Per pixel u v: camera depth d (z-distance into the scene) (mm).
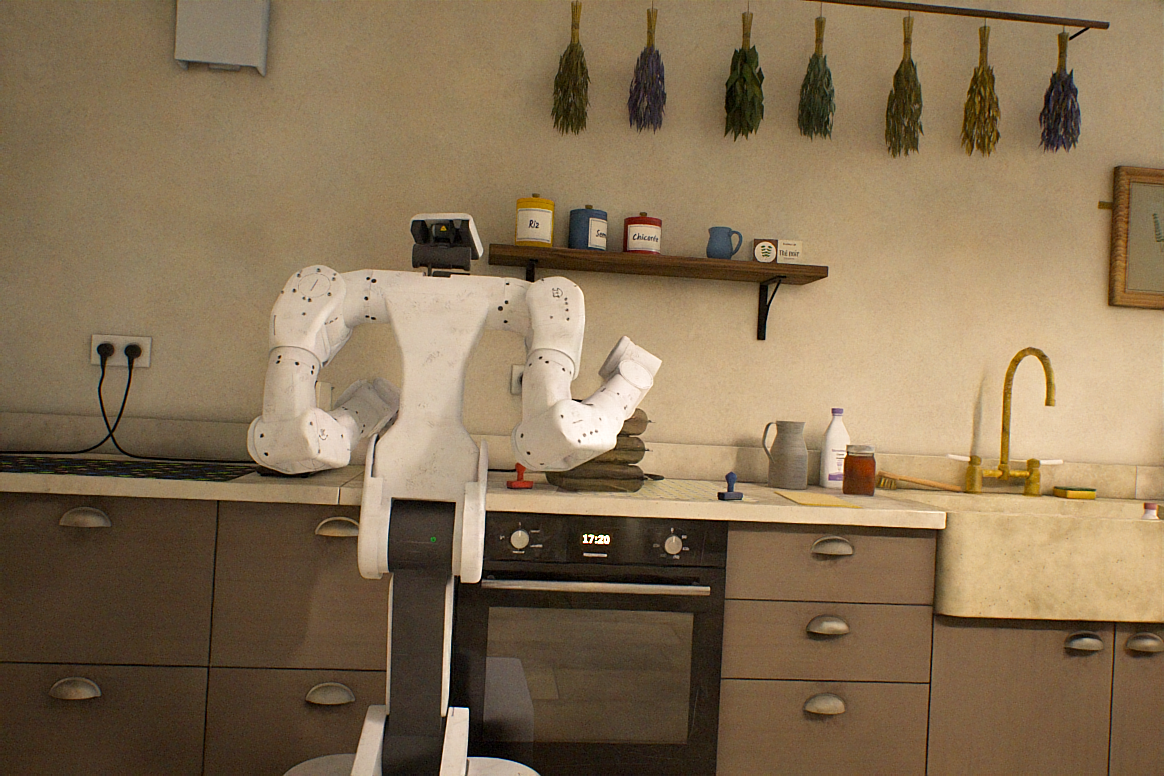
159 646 2018
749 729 2144
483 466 1724
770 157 2757
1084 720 2225
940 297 2805
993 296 2822
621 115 2714
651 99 2601
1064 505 2653
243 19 2528
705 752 2109
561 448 1588
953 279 2810
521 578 2071
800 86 2768
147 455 2556
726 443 2737
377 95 2646
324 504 2055
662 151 2725
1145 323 2869
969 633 2198
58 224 2558
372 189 2642
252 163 2610
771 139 2758
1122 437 2859
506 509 2054
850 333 2777
